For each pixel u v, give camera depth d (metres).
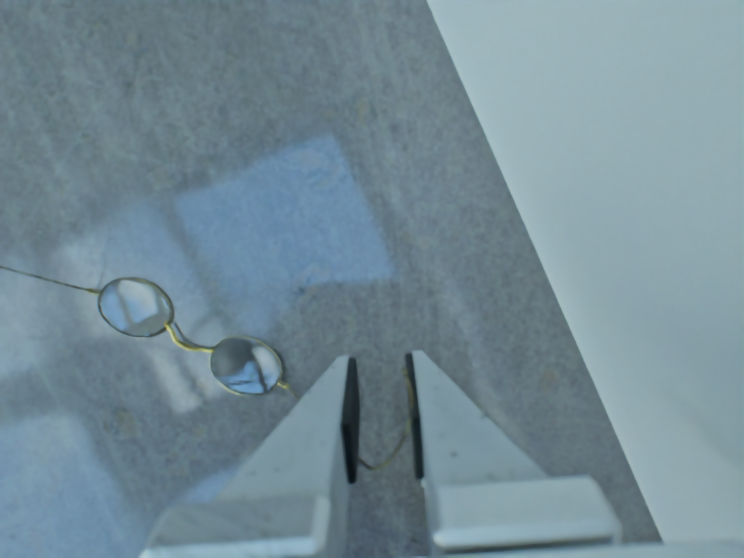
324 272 0.188
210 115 0.187
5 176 0.188
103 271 0.188
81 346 0.189
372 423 0.189
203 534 0.079
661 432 0.146
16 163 0.188
